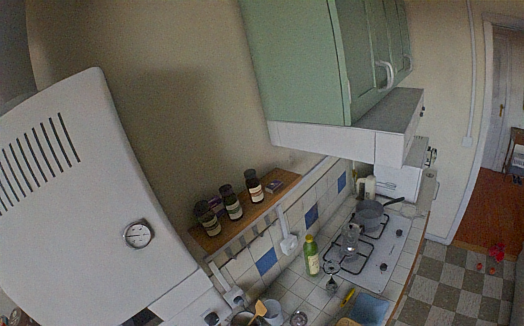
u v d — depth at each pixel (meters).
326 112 0.543
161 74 0.452
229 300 0.709
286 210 0.919
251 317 0.729
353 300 0.773
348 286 0.844
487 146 2.119
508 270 0.931
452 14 0.829
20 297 0.117
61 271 0.184
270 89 0.645
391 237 1.006
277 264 0.954
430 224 1.671
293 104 0.610
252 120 0.691
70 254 0.197
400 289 0.737
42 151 0.162
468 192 1.260
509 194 1.623
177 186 0.543
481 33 0.736
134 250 0.272
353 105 0.503
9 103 0.132
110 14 0.319
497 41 1.368
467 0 0.680
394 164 0.468
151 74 0.434
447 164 1.354
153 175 0.489
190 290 0.362
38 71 0.237
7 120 0.117
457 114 1.144
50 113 0.164
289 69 0.557
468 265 1.260
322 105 0.541
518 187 1.608
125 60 0.381
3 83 0.117
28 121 0.142
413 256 0.860
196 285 0.371
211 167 0.612
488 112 0.932
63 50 0.268
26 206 0.148
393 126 0.465
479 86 0.925
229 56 0.577
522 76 1.252
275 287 0.936
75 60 0.297
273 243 0.894
